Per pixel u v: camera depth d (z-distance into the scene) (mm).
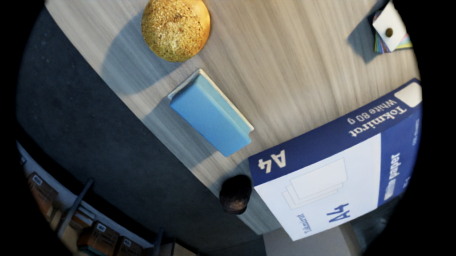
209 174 318
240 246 2387
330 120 264
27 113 1280
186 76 228
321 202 272
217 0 186
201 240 2274
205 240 2274
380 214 2187
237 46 211
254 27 200
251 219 396
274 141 282
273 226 416
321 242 1335
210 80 224
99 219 1649
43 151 1490
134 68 222
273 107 252
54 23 960
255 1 187
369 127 219
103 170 1592
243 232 2168
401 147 219
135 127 1351
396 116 206
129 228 2139
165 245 2103
